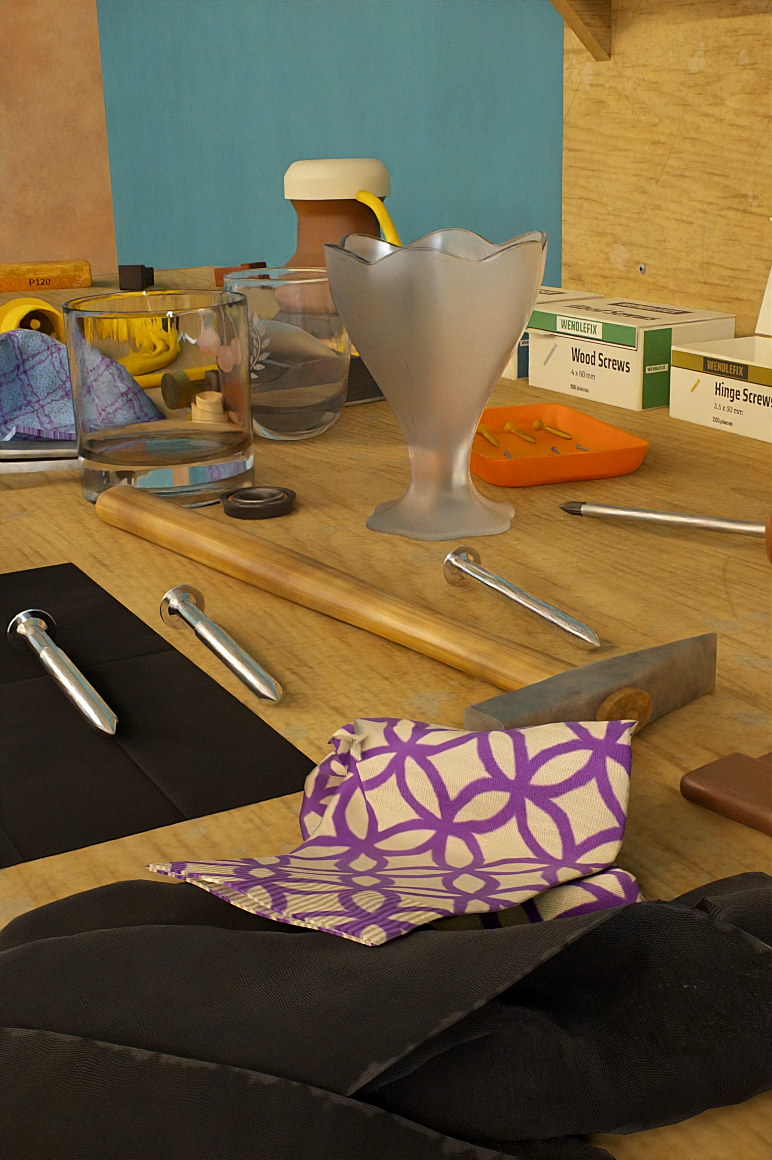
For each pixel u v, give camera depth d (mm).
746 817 353
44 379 812
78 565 582
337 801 348
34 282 1550
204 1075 235
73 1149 228
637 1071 253
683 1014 262
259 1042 242
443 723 421
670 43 960
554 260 1248
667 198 989
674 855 343
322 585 504
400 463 737
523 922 302
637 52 991
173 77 1938
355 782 350
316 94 1584
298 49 1604
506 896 298
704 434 782
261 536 615
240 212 1818
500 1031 248
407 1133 234
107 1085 236
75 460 720
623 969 270
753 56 897
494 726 382
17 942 289
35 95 3249
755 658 464
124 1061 240
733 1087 250
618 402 858
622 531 607
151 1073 237
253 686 439
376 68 1461
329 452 765
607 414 840
